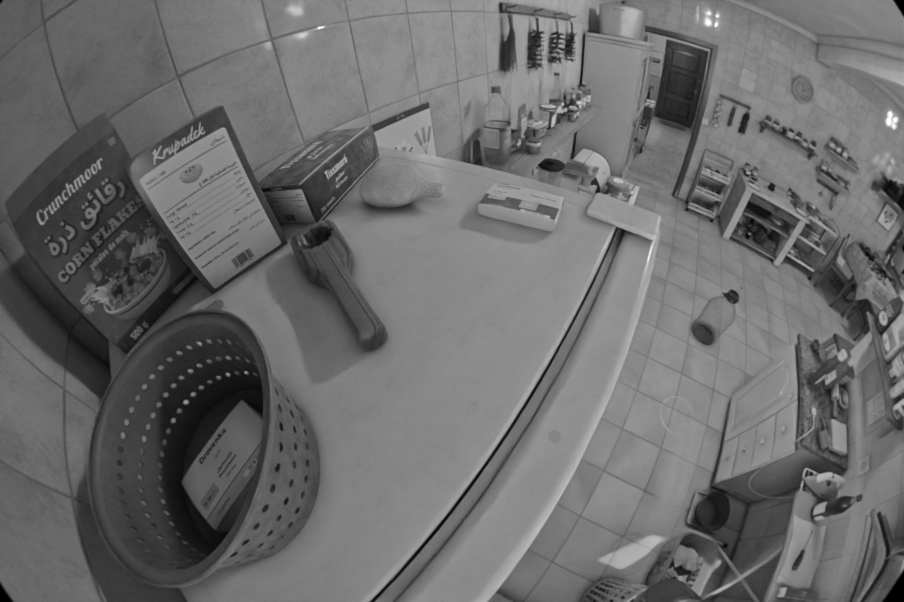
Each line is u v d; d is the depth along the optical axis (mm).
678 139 4950
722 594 711
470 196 432
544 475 190
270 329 300
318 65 518
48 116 132
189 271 363
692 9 1658
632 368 1948
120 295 267
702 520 1134
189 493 159
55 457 114
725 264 2501
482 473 207
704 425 1550
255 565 144
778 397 1001
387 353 269
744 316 2049
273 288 344
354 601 133
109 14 131
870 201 1122
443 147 992
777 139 1905
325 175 414
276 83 470
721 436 1461
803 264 2147
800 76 1217
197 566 77
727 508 1070
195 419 219
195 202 277
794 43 1022
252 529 110
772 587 315
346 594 136
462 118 1000
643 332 2130
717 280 2373
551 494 181
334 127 636
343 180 460
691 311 2188
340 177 451
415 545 163
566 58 1464
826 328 1695
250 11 337
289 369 265
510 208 366
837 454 501
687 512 1208
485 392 236
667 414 1672
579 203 401
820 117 1284
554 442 206
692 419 1602
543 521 171
